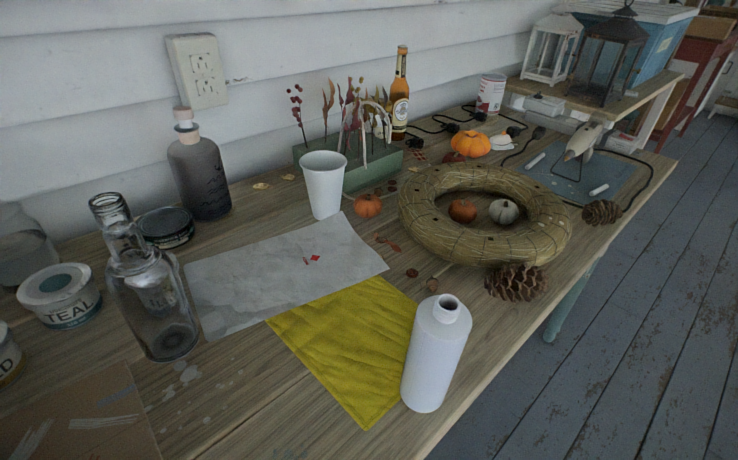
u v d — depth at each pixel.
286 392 0.431
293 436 0.393
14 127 0.541
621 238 1.992
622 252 1.901
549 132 1.100
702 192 2.439
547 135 1.082
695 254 1.915
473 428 1.162
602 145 1.032
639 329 1.508
